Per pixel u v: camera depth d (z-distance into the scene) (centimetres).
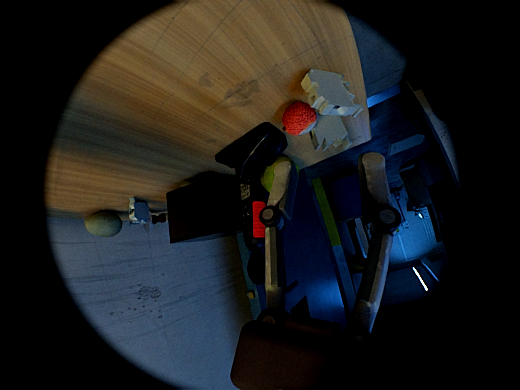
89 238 41.1
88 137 16.9
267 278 8.4
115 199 33.4
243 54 13.0
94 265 40.0
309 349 5.5
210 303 62.9
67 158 18.6
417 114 110.5
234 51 12.6
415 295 362.2
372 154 9.4
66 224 37.6
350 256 294.5
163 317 48.7
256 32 11.5
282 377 5.3
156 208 44.1
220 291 68.2
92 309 35.7
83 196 28.9
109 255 43.6
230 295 71.3
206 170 30.4
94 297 37.2
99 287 39.1
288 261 77.9
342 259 261.2
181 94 15.3
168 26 9.8
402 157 285.7
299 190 122.5
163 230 58.6
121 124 16.7
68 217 36.4
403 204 621.0
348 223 459.5
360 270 262.3
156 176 28.6
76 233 38.9
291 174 11.3
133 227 51.2
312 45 13.1
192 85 14.7
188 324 53.7
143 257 50.6
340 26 11.6
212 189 28.9
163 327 47.5
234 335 65.6
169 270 55.5
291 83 16.7
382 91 121.5
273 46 12.8
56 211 31.6
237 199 33.6
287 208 10.3
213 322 60.9
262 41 12.2
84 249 39.3
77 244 38.4
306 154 32.6
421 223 578.8
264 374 5.6
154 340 44.1
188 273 60.4
